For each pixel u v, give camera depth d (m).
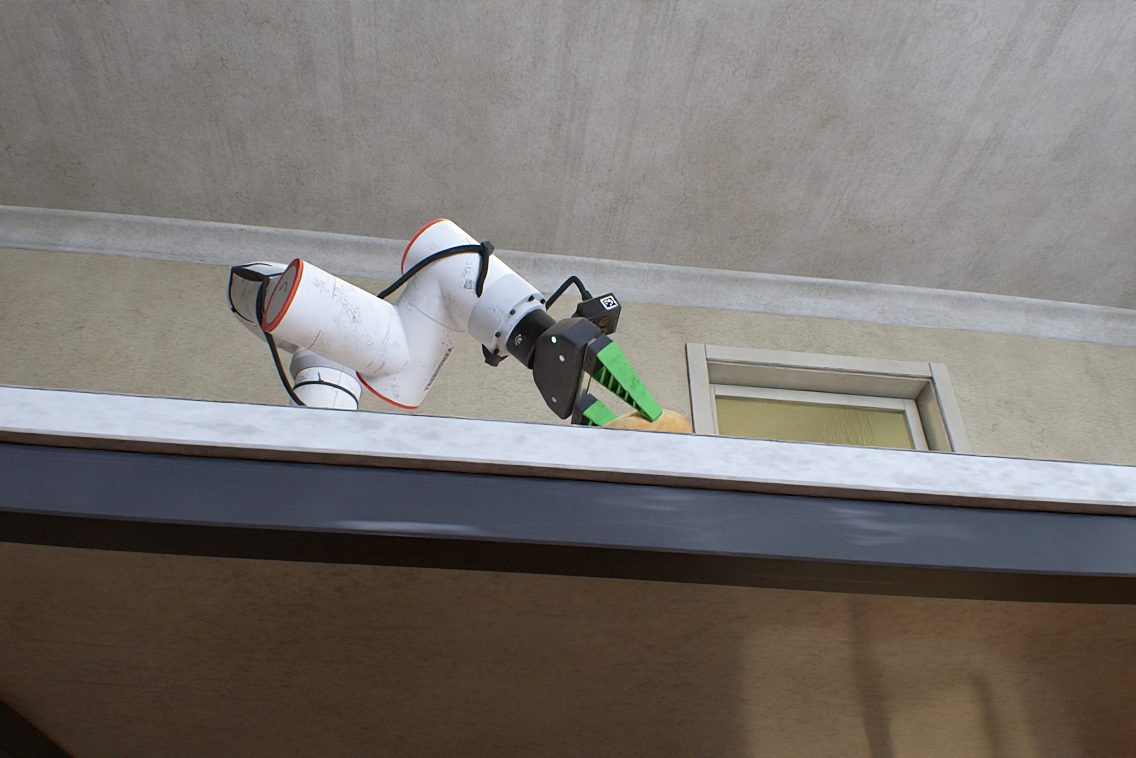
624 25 2.573
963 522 0.441
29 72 2.700
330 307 0.862
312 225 3.221
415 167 2.999
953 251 3.287
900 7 2.511
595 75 2.707
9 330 2.961
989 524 0.442
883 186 3.043
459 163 2.983
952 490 0.440
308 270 0.861
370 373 0.915
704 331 3.322
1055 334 3.512
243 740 0.819
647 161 2.966
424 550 0.417
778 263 3.348
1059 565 0.433
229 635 0.604
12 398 0.412
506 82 2.730
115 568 0.521
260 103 2.803
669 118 2.829
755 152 2.933
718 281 3.394
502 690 0.693
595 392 3.094
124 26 2.581
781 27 2.571
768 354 3.267
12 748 0.765
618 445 0.434
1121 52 2.589
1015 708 0.724
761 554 0.419
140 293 3.117
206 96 2.783
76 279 3.121
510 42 2.621
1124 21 2.504
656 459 0.431
